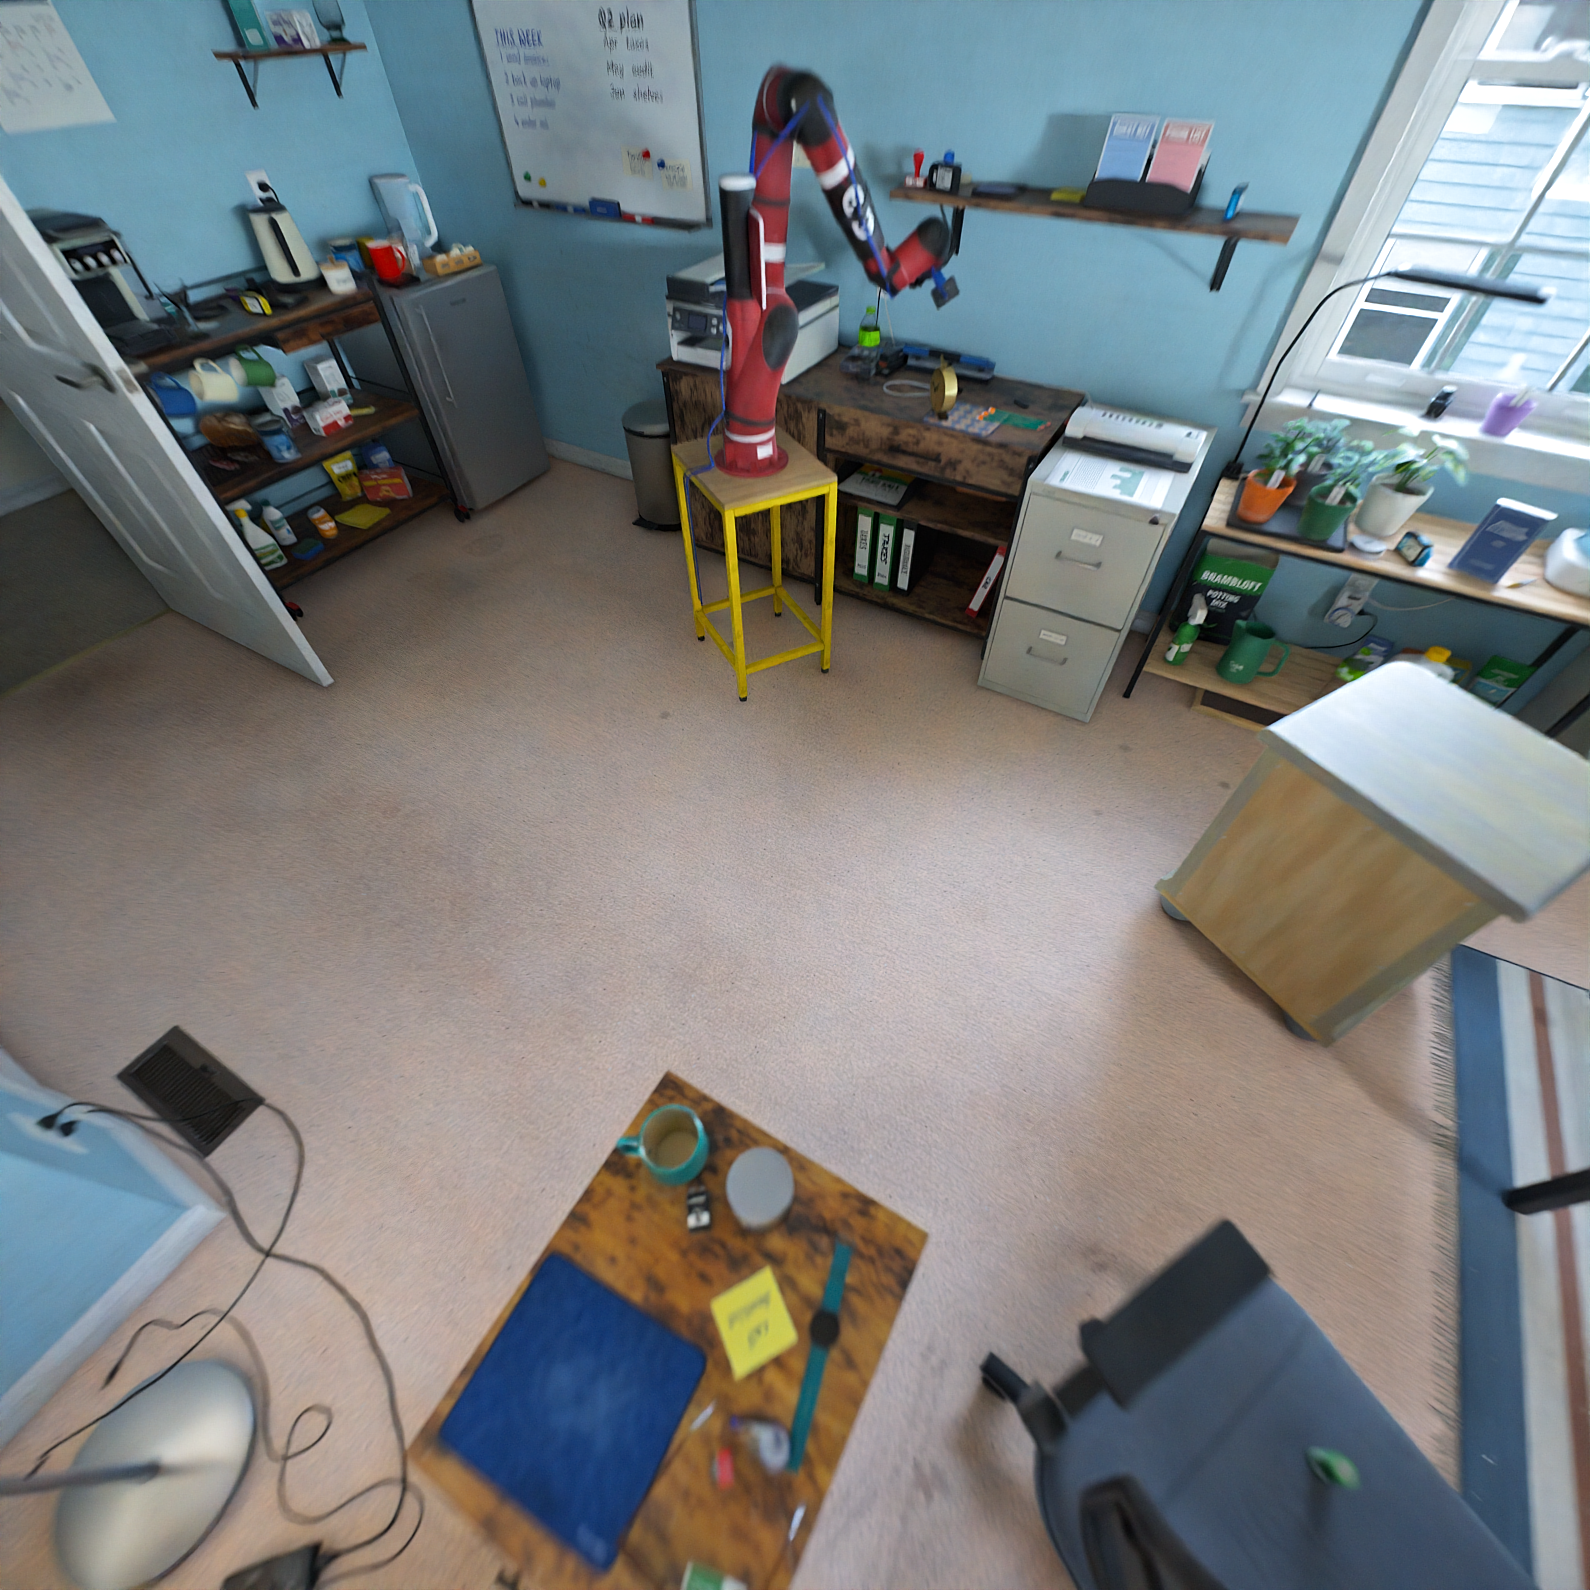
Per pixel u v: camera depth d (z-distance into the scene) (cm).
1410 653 210.7
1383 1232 138.0
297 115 247.3
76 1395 123.0
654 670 247.6
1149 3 161.0
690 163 231.0
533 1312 82.8
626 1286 84.7
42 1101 130.9
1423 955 127.9
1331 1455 80.1
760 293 159.8
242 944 179.2
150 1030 164.8
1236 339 192.6
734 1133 95.6
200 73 223.1
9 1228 107.4
